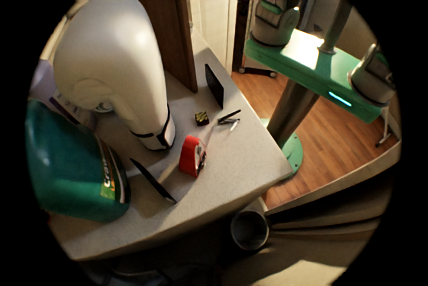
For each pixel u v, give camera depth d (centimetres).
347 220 40.8
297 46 62.6
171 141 35.5
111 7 16.2
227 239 103.1
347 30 153.5
